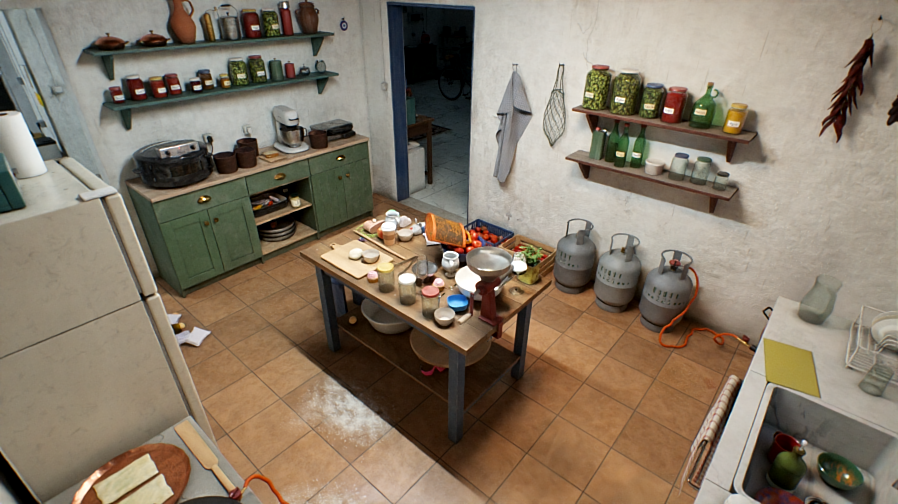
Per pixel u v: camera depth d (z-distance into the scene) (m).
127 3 3.085
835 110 2.366
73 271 1.596
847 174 2.514
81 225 1.569
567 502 2.229
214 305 3.522
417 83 11.078
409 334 2.955
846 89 2.294
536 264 2.439
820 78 2.437
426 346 2.641
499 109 3.718
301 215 4.460
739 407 1.639
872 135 2.389
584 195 3.618
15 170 1.602
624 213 3.456
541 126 3.634
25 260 1.485
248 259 3.892
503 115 3.759
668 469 2.387
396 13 4.293
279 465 2.377
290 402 2.730
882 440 1.568
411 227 2.946
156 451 1.922
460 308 2.253
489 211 4.339
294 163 3.917
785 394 1.723
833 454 1.633
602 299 3.474
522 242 4.182
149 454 1.909
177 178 3.243
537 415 2.672
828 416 1.653
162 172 3.192
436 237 2.509
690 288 3.118
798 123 2.569
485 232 4.308
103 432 1.865
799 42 2.437
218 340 3.185
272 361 3.019
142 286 1.790
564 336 3.269
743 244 2.994
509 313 2.275
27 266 1.494
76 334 1.670
